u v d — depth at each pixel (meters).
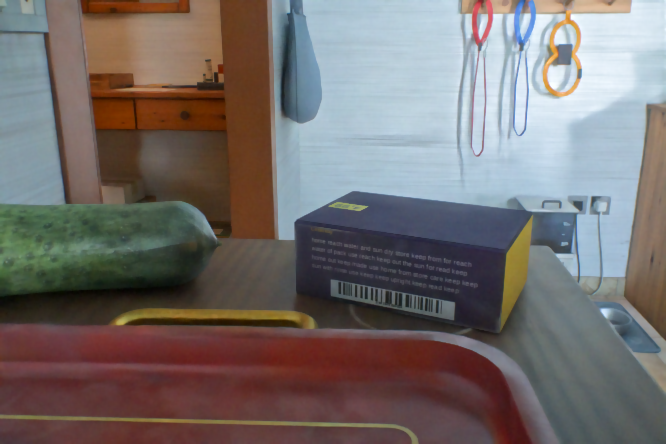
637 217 2.358
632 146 2.320
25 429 0.228
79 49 0.652
